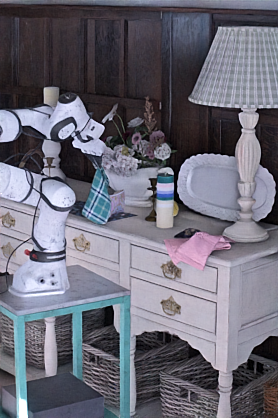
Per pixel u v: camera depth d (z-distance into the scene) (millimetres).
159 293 3397
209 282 3213
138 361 3698
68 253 3760
